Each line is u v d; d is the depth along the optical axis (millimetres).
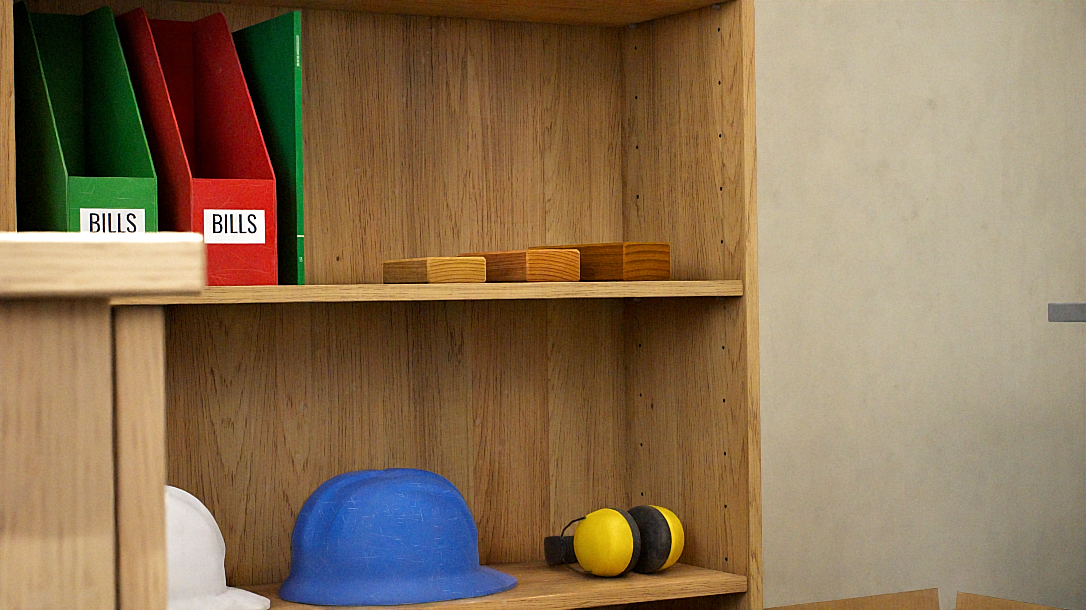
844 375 2851
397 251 2494
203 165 2328
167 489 2190
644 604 2618
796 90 2812
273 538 2415
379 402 2482
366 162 2475
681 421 2533
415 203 2506
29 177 2151
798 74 2813
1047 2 3035
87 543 715
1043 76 3031
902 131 2901
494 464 2559
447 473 2527
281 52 2223
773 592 2791
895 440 2894
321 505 2272
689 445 2518
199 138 2339
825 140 2836
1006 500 2994
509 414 2569
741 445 2418
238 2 2375
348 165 2463
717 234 2456
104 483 718
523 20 2566
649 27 2584
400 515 2253
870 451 2873
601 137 2635
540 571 2481
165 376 2351
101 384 717
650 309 2593
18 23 2180
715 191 2458
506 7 2449
